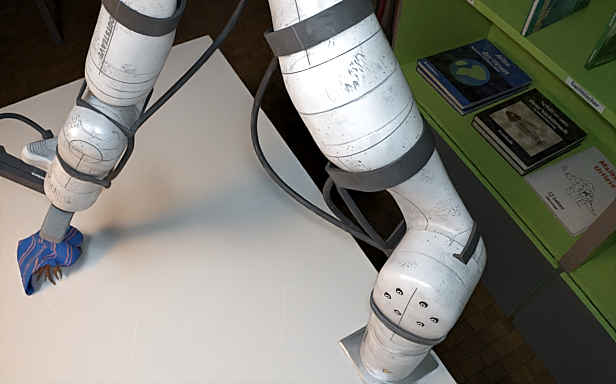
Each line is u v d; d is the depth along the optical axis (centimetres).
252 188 92.4
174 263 82.6
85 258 82.7
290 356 73.5
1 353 72.0
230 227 87.2
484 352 147.2
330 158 40.0
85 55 231.4
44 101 106.3
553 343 128.3
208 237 85.9
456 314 45.0
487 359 145.9
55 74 222.9
